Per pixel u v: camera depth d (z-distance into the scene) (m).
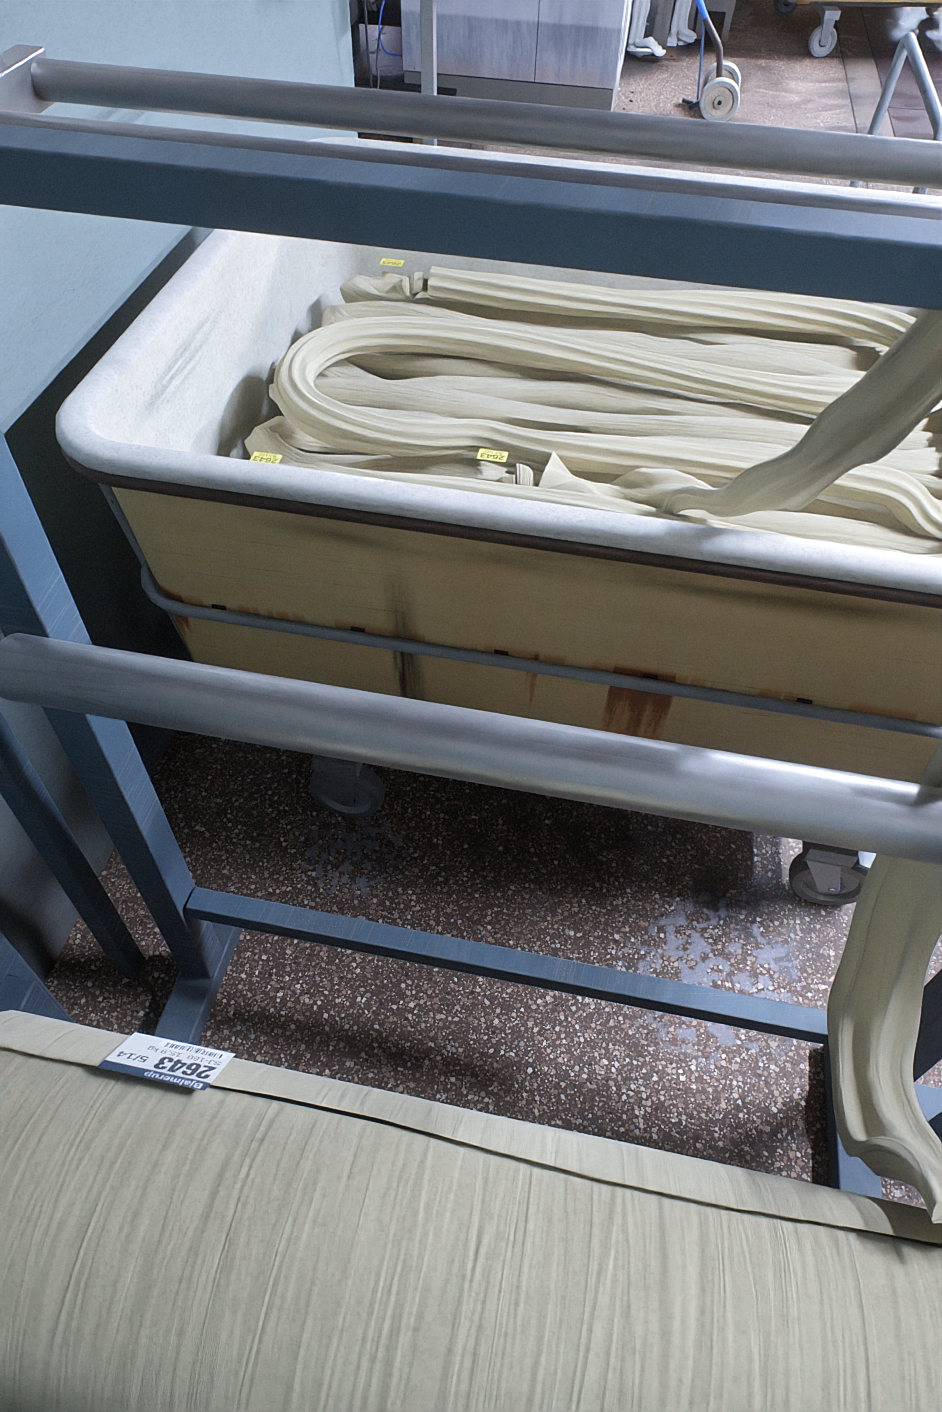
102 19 1.453
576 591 1.268
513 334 1.687
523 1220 0.733
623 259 0.600
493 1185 0.757
